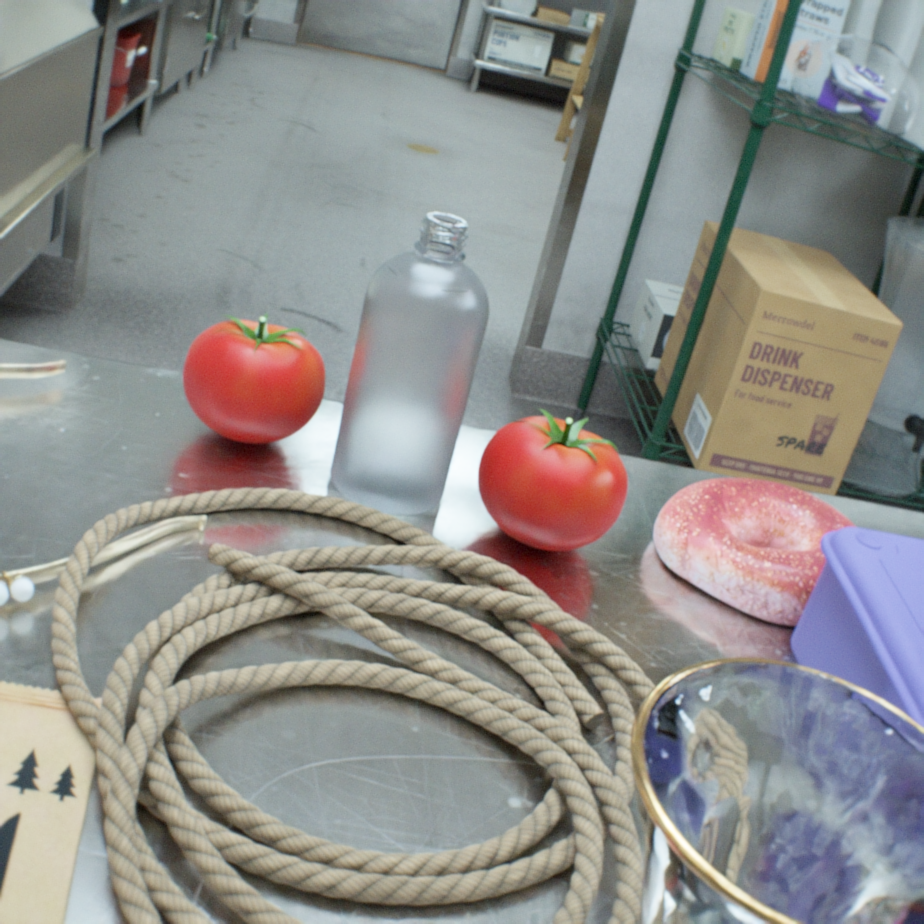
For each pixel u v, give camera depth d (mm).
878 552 374
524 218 4223
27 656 308
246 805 271
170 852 260
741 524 448
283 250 3270
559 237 2542
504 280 3492
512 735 320
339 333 2810
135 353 2444
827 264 2081
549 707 340
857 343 1849
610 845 299
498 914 268
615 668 355
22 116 1631
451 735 325
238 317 2753
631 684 352
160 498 399
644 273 2597
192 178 3729
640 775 172
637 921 259
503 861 282
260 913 242
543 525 403
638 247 2566
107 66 2353
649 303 2419
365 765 306
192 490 409
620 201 2511
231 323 442
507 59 6609
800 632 395
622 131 2434
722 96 2402
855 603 351
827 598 379
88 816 263
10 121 1576
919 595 352
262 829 267
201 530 388
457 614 367
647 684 350
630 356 2696
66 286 2525
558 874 285
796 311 1817
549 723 321
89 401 449
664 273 2599
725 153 2466
